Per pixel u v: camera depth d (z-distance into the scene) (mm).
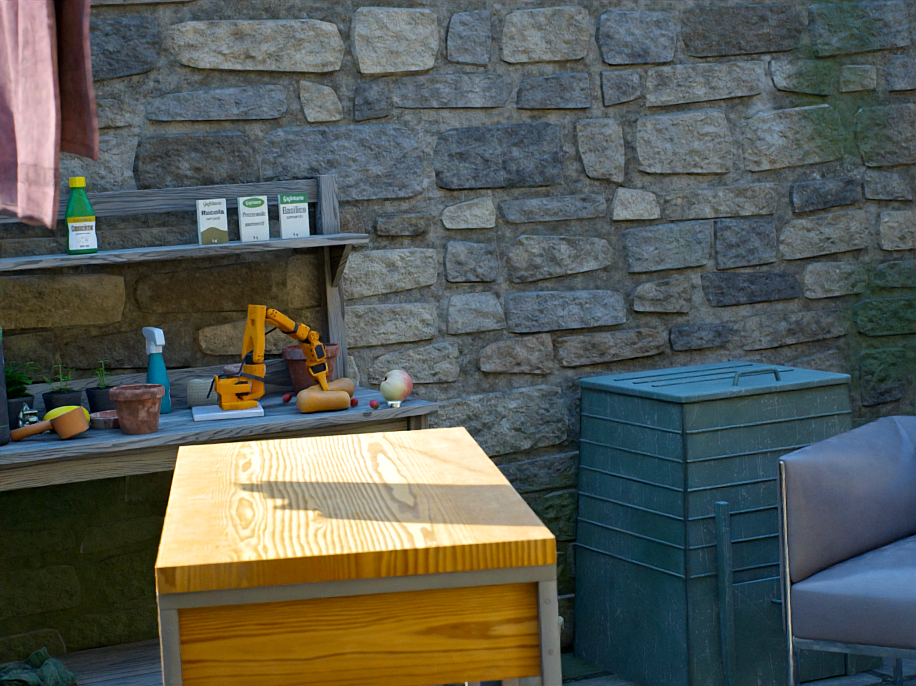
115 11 5200
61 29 2303
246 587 2533
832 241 6193
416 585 2553
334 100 5463
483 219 5681
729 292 6047
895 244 6299
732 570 5327
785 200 6122
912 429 5131
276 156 5404
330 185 5401
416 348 5621
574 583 5891
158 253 5064
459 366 5685
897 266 6305
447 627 2587
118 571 5292
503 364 5734
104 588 5280
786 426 5401
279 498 2950
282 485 3063
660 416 5362
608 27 5812
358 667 2581
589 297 5841
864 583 4613
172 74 5276
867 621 4591
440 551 2540
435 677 2592
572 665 5739
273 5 5383
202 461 3349
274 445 3486
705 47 5959
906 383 6361
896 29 6245
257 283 5404
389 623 2580
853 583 4625
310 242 5237
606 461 5626
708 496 5299
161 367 5102
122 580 5297
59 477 4653
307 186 5395
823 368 6205
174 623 2529
